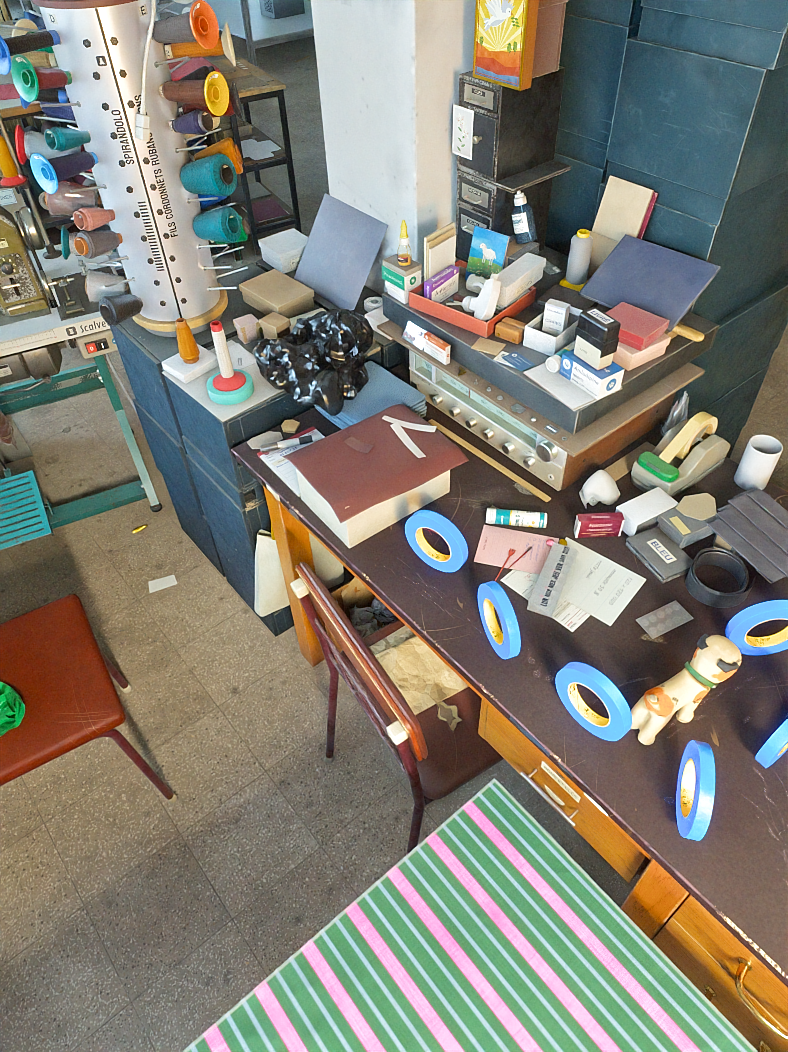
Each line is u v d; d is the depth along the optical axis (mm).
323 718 1997
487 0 1374
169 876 1721
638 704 1099
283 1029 900
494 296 1513
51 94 1491
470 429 1623
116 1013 1533
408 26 1443
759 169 1463
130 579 2359
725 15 1292
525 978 931
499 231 1661
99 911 1672
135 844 1775
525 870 1022
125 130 1479
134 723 2001
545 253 1792
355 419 1595
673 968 935
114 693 1563
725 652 1056
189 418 1776
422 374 1669
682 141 1458
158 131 1511
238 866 1733
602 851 1247
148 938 1631
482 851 1041
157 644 2181
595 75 1613
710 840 1012
